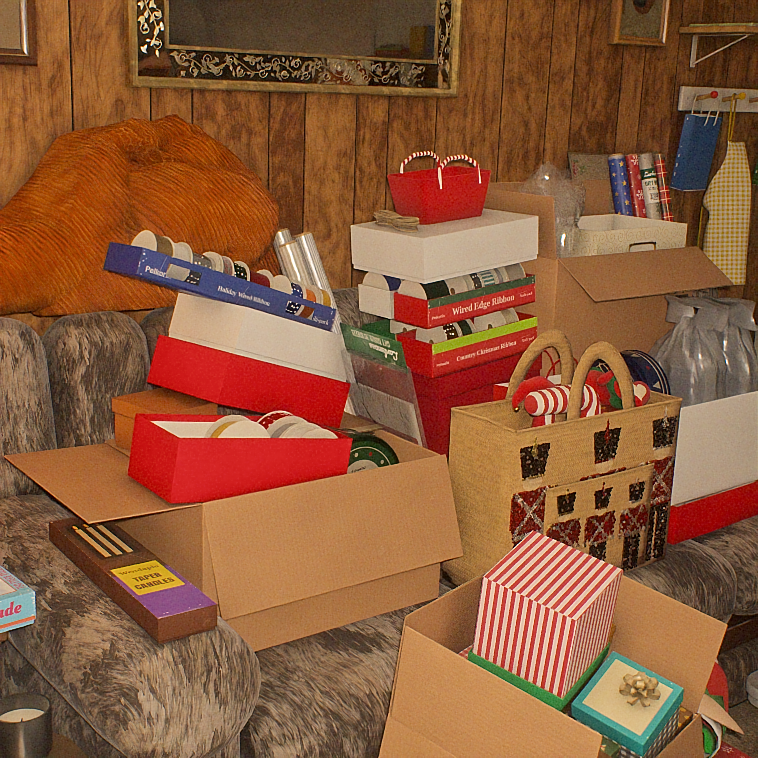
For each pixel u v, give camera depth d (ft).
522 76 9.874
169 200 6.953
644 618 5.696
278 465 5.860
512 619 5.050
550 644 4.973
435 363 7.245
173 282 6.292
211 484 5.644
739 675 8.023
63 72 7.377
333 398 6.801
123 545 5.630
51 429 6.733
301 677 5.756
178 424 6.011
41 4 7.199
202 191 7.072
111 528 5.838
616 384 7.125
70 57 7.390
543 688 5.086
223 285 6.535
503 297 7.526
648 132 11.057
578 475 6.709
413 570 6.540
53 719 5.689
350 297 8.032
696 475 7.699
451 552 6.429
